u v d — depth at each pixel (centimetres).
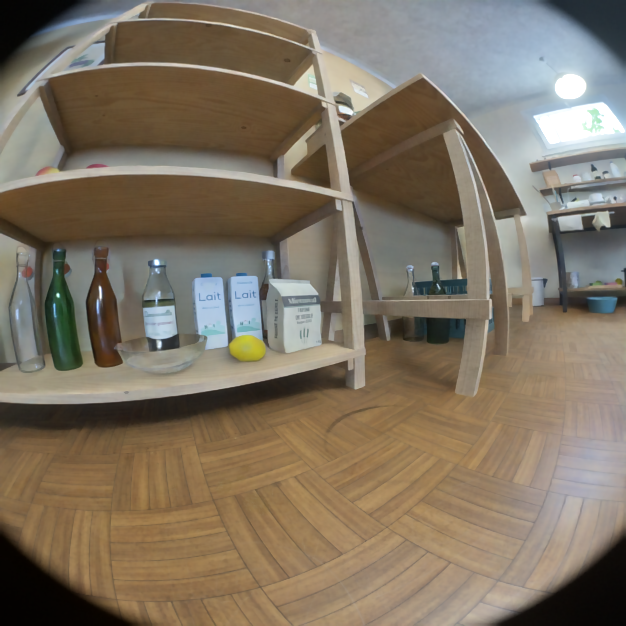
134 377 27.5
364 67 111.6
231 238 65.1
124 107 27.0
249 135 55.1
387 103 36.6
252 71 49.3
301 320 46.1
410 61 95.7
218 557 6.8
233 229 58.3
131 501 10.5
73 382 20.7
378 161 62.1
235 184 32.9
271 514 13.3
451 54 73.1
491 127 141.8
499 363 44.9
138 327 50.2
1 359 21.1
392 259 105.2
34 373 19.0
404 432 26.7
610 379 17.0
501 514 7.7
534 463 11.9
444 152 55.8
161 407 34.5
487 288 34.7
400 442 24.4
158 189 28.9
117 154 42.1
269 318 48.1
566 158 82.9
